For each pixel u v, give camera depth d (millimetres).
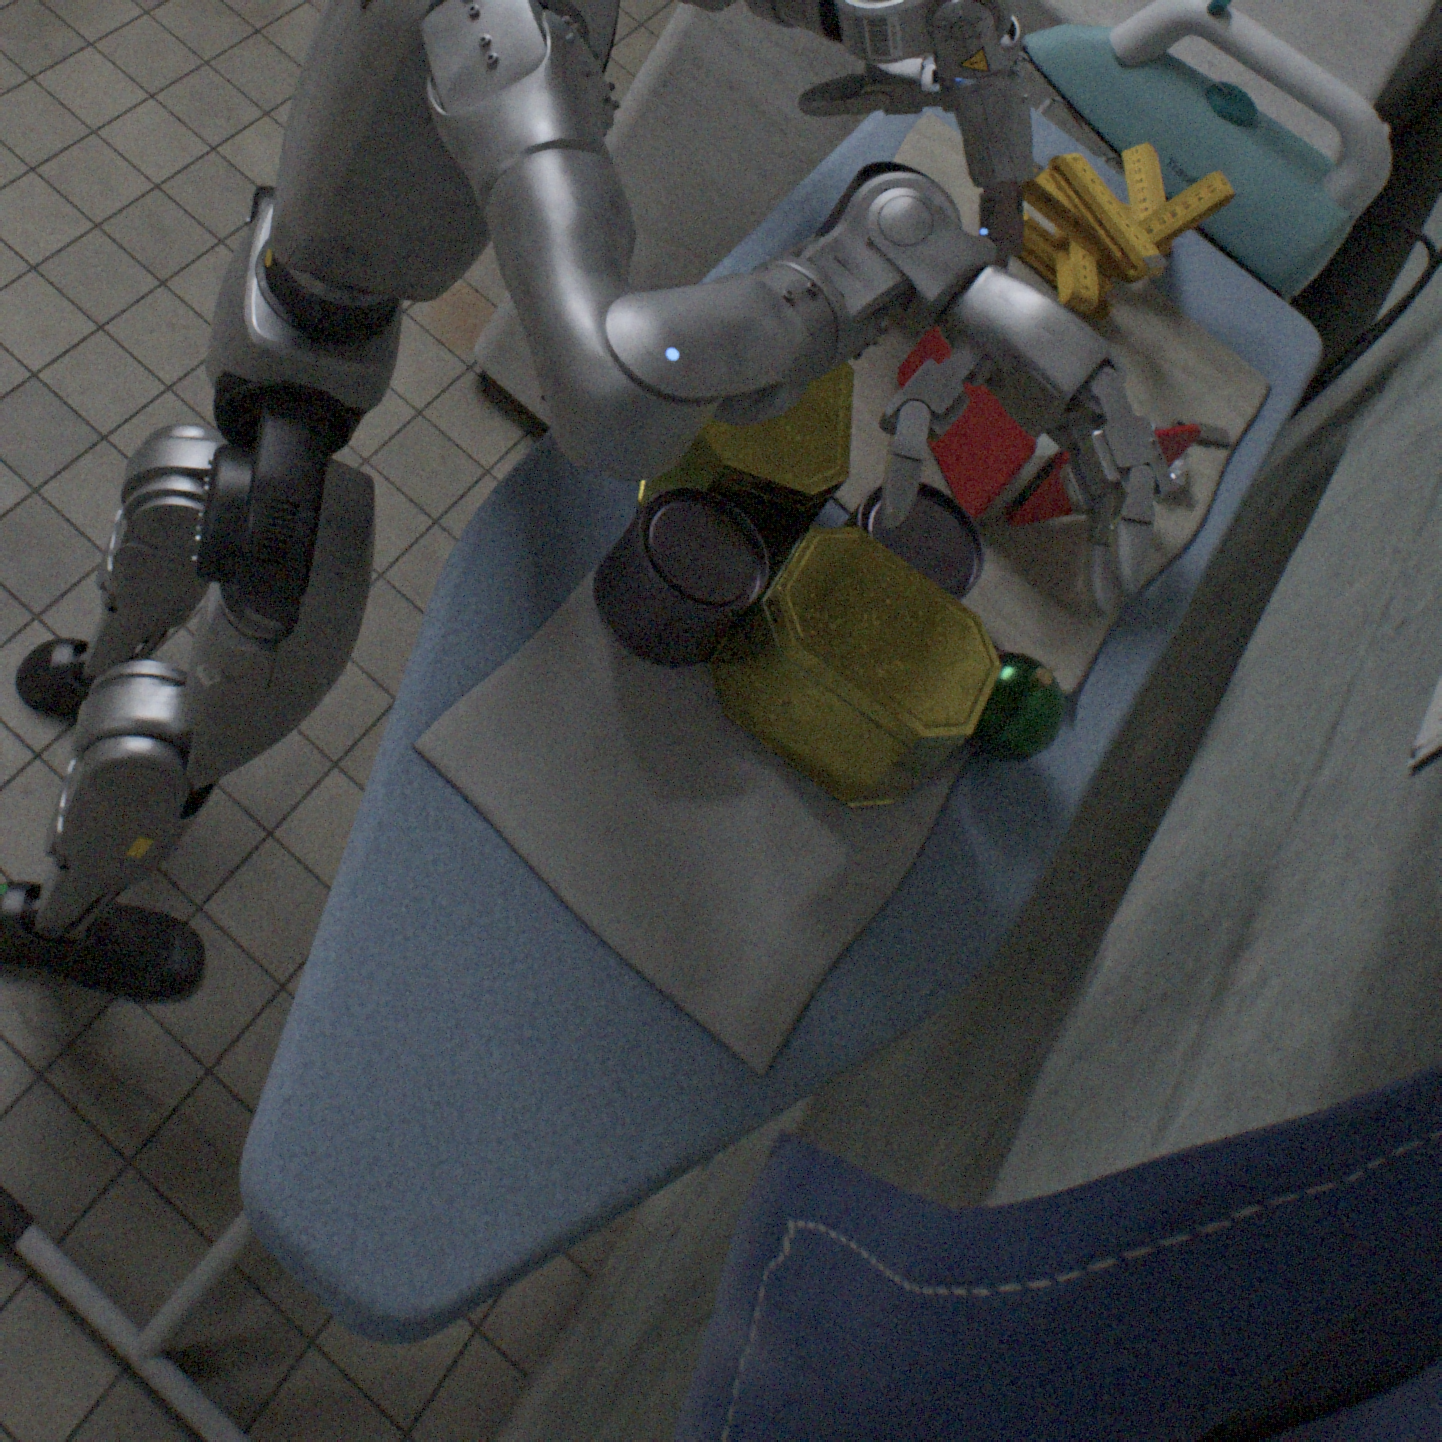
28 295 2236
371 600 2147
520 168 973
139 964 1783
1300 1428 389
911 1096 1297
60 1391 1581
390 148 1134
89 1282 1616
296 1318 1676
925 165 1488
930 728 1051
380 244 1197
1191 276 1526
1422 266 1826
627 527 1122
